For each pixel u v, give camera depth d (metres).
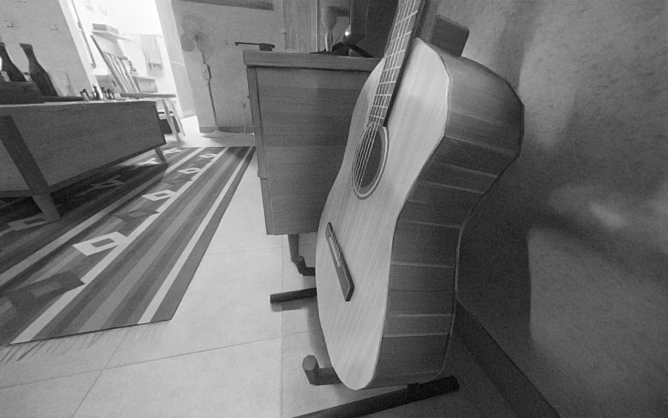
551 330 0.326
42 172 0.829
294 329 0.513
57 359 0.443
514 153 0.218
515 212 0.366
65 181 0.909
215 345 0.476
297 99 0.482
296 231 0.615
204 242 0.795
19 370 0.424
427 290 0.256
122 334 0.492
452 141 0.198
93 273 0.647
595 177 0.268
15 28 2.243
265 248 0.780
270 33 2.699
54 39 2.337
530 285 0.350
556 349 0.321
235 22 2.589
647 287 0.234
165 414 0.372
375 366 0.241
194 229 0.869
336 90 0.491
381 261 0.257
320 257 0.516
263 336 0.496
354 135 0.409
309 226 0.617
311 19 2.043
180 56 4.513
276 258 0.734
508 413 0.385
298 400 0.394
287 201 0.573
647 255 0.232
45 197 0.863
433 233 0.260
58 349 0.460
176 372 0.428
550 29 0.302
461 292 0.498
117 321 0.515
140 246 0.765
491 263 0.417
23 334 0.482
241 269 0.684
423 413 0.382
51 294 0.578
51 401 0.384
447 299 0.263
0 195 0.799
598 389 0.278
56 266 0.669
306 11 2.012
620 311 0.255
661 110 0.218
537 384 0.350
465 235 0.476
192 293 0.597
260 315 0.543
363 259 0.302
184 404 0.385
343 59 0.460
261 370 0.435
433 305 0.257
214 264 0.701
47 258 0.699
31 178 0.798
